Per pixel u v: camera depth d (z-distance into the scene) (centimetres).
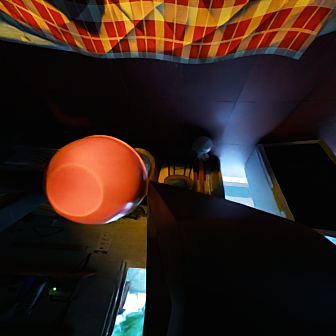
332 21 15.3
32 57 98.3
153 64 89.8
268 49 16.7
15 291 132.0
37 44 19.5
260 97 100.1
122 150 6.4
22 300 128.6
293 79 90.4
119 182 5.8
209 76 91.8
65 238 153.2
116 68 94.6
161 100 108.8
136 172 6.5
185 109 112.9
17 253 147.7
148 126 132.7
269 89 95.6
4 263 143.8
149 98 108.8
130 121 130.3
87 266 138.6
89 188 5.5
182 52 17.5
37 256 145.3
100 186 5.4
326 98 98.9
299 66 85.3
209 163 173.4
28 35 18.8
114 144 6.4
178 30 16.1
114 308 127.8
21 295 120.6
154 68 91.5
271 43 16.4
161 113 118.7
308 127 117.7
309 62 83.8
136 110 119.3
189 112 114.8
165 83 98.1
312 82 91.5
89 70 98.3
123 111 121.9
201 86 97.2
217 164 160.2
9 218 5.9
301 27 15.4
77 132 153.4
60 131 155.7
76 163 5.3
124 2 15.1
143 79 97.8
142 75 95.8
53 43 19.0
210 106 108.6
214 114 114.0
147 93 105.6
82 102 120.3
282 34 15.8
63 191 5.5
